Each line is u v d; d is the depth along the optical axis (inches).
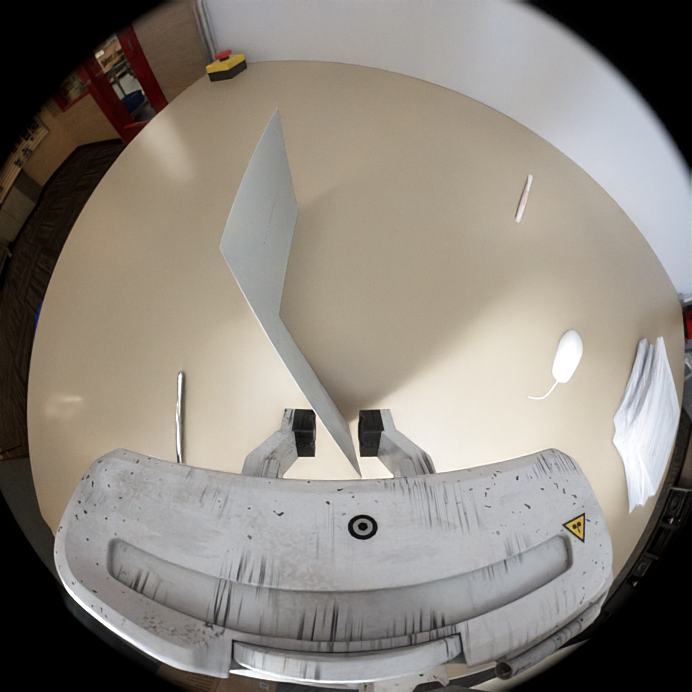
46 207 46.52
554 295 10.89
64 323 9.72
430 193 11.35
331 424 5.08
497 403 10.01
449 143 12.09
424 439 9.73
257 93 12.57
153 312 10.06
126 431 9.19
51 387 9.06
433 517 2.45
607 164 10.39
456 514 2.45
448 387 10.05
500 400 10.03
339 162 11.45
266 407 9.71
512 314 10.61
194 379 9.74
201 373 9.79
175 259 10.45
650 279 12.12
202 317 10.11
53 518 7.03
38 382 8.96
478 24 5.31
